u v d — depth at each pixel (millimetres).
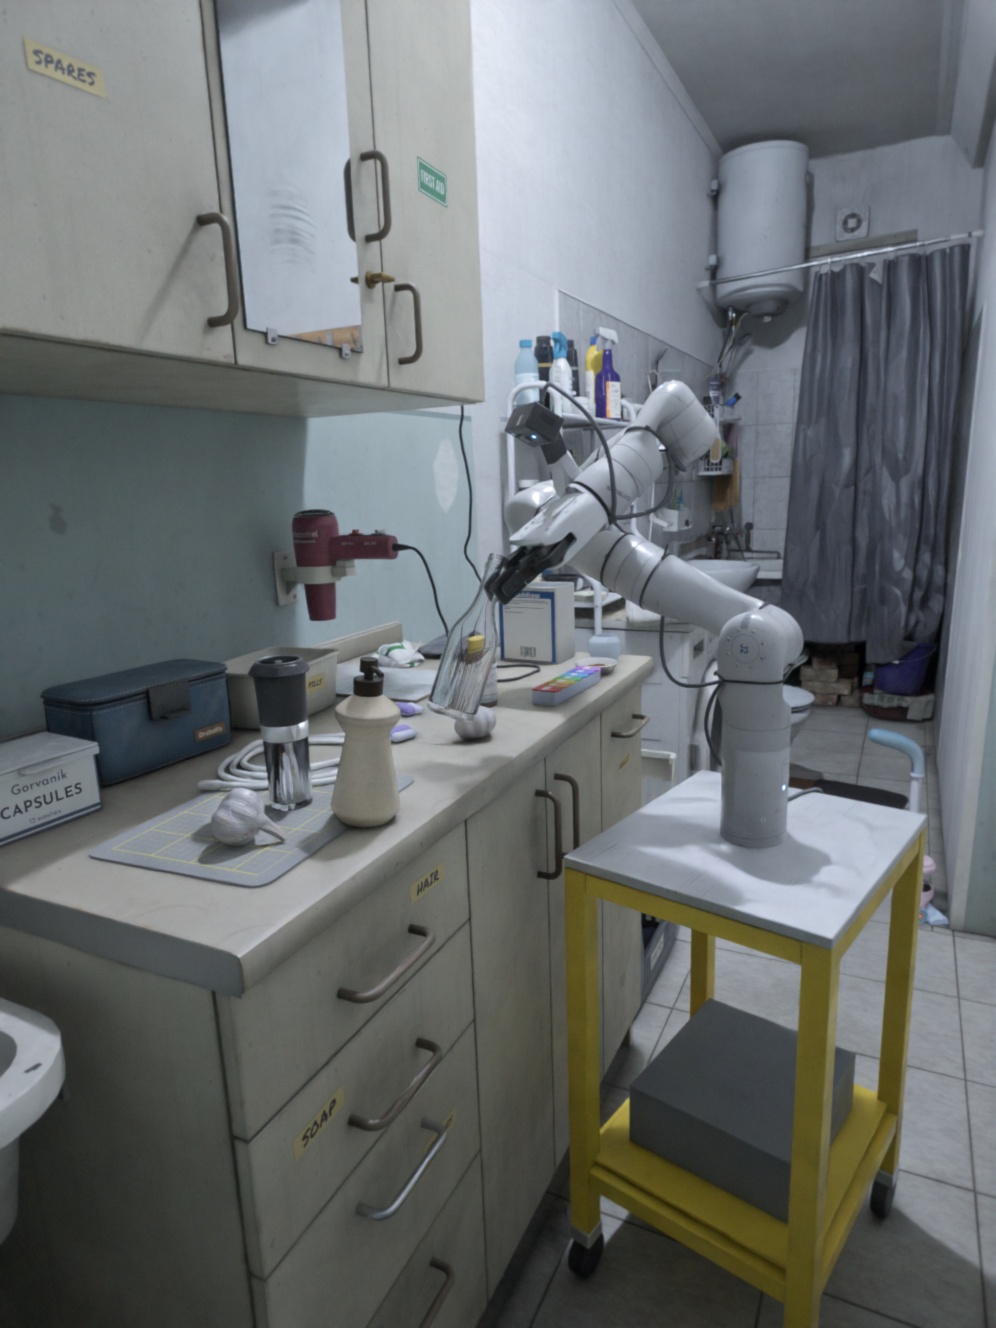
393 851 835
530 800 1193
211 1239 746
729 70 3488
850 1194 1207
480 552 2265
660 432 1103
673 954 2200
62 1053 684
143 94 772
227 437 1406
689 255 4032
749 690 1131
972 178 4227
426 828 891
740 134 4151
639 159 3260
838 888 1053
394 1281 931
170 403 1238
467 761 1074
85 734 1005
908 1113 1629
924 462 3911
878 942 2220
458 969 1023
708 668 2438
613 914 1597
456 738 1173
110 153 745
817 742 3874
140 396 1137
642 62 3217
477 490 2227
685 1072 1302
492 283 2227
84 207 726
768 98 3763
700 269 4244
